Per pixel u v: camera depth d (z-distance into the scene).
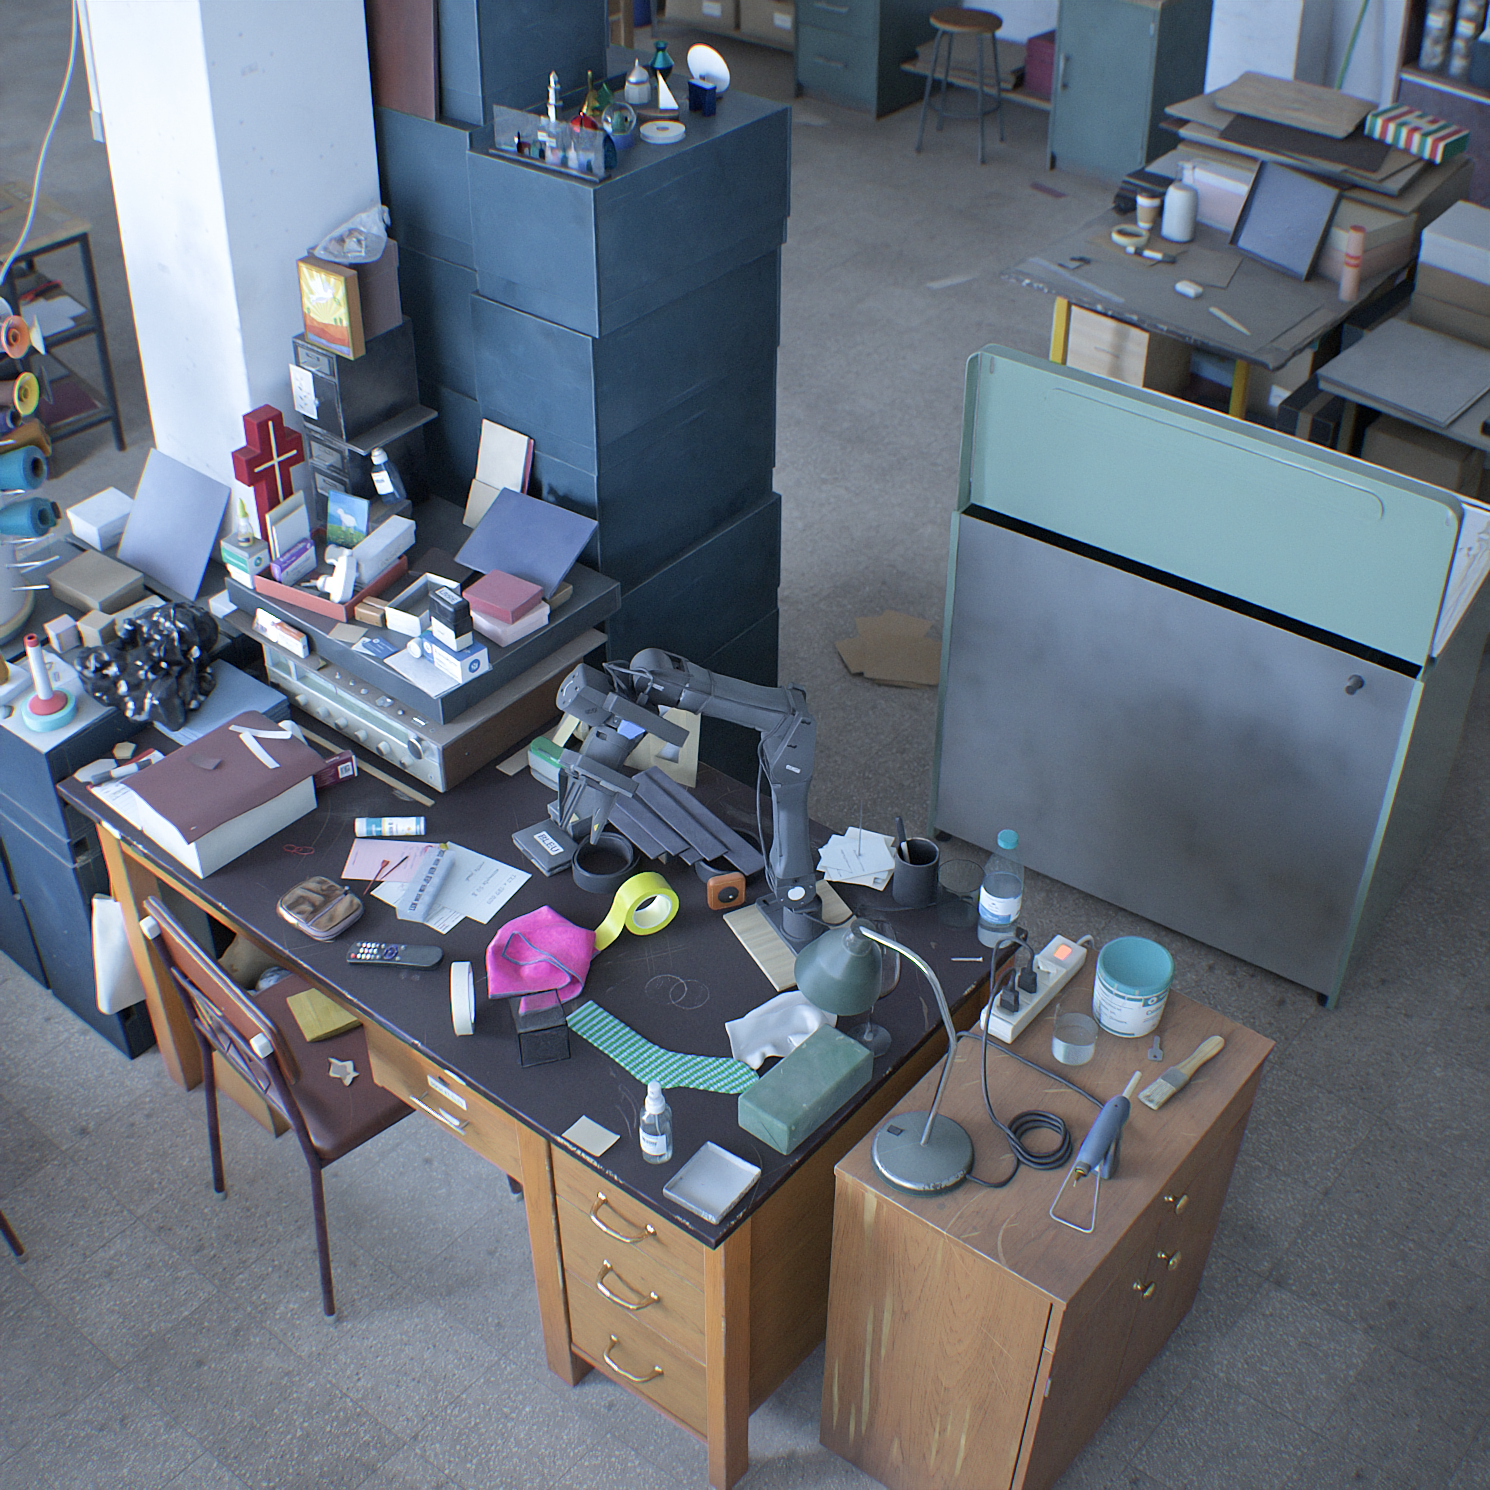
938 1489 3.011
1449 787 4.577
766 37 8.637
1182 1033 2.902
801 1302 3.063
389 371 3.535
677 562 3.795
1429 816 4.228
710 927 3.121
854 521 5.512
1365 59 6.836
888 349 6.365
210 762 3.263
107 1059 3.881
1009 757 4.157
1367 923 3.945
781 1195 2.809
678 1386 3.017
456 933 3.107
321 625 3.431
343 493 3.559
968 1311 2.685
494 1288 3.453
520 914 3.143
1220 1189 3.050
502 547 3.496
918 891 3.127
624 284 3.308
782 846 2.949
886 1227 2.711
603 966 3.051
